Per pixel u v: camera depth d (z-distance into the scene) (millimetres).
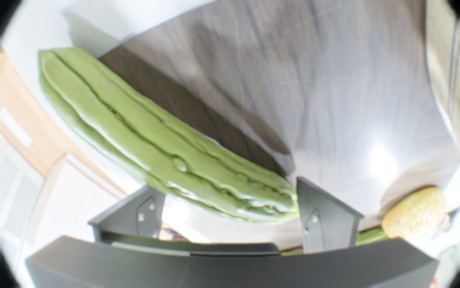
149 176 97
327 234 83
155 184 99
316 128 116
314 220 97
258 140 128
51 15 72
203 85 103
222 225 230
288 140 125
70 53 73
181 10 77
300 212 123
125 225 75
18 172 1762
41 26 76
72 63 73
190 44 88
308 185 112
